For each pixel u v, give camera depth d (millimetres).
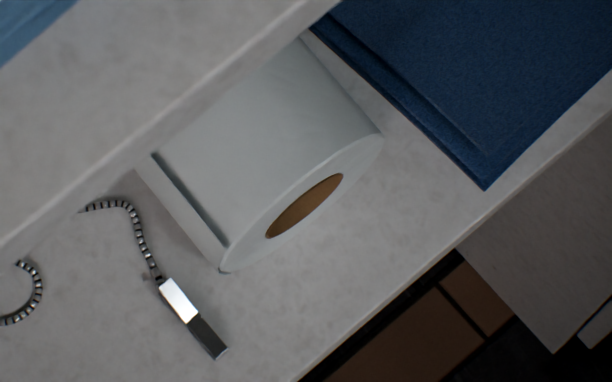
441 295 1617
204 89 352
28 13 346
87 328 699
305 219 696
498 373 1594
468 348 1601
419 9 726
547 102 717
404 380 1593
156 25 353
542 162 718
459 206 712
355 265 705
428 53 718
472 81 714
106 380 693
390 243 708
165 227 712
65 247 710
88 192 352
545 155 719
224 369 693
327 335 697
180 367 694
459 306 1615
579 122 723
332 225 711
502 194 714
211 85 353
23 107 348
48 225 351
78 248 709
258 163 633
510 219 1426
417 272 705
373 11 725
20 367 695
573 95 724
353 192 715
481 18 726
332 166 646
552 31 724
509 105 712
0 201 342
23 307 702
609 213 1226
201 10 354
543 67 719
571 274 1391
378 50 716
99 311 701
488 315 1611
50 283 705
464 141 712
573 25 725
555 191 1288
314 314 700
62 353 696
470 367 1596
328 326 698
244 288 703
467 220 711
